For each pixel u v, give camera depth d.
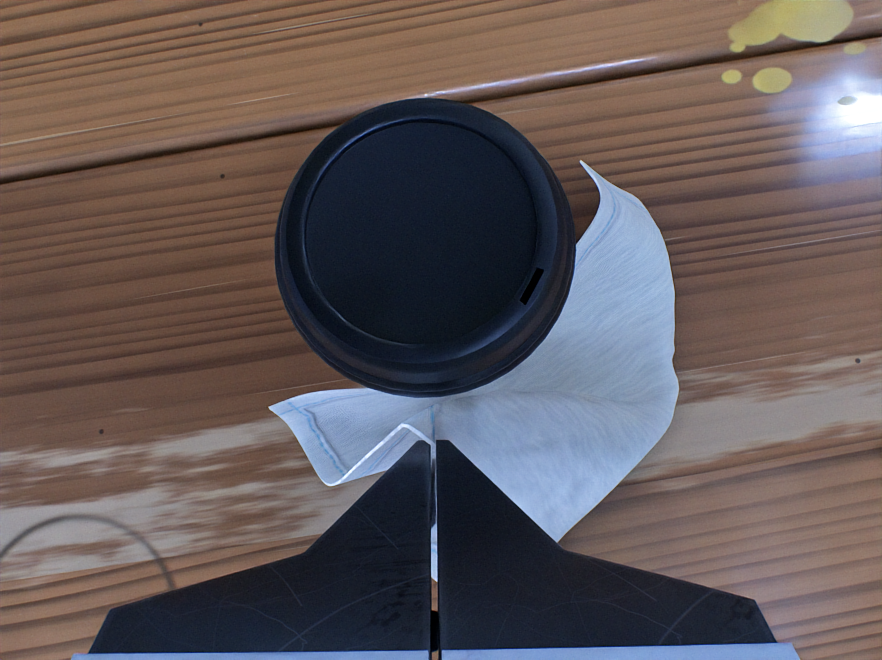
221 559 0.238
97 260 0.256
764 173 0.251
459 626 0.079
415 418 0.133
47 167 0.266
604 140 0.255
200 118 0.263
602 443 0.193
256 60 0.266
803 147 0.251
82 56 0.270
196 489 0.242
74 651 0.235
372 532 0.099
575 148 0.255
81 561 0.240
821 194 0.248
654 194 0.251
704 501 0.234
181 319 0.252
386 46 0.265
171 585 0.236
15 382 0.251
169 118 0.264
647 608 0.081
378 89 0.262
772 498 0.233
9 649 0.236
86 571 0.239
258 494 0.241
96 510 0.242
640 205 0.242
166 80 0.266
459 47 0.263
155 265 0.255
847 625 0.226
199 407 0.246
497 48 0.263
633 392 0.235
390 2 0.267
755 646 0.074
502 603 0.082
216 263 0.254
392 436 0.149
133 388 0.248
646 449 0.214
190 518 0.241
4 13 0.274
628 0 0.263
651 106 0.256
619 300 0.240
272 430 0.244
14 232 0.260
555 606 0.081
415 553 0.093
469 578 0.087
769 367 0.240
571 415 0.180
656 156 0.253
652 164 0.253
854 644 0.225
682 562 0.231
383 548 0.094
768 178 0.250
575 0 0.264
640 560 0.232
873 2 0.259
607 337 0.242
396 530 0.099
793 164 0.251
